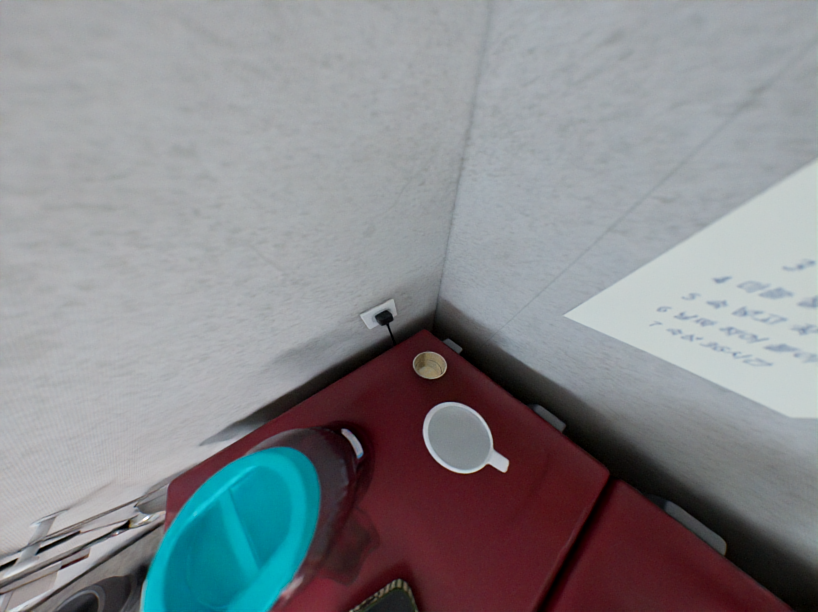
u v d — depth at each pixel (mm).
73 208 105
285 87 117
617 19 113
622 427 338
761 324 148
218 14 90
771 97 98
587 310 243
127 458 283
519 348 410
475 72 171
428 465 306
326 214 188
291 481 157
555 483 281
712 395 205
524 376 474
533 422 339
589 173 163
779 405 170
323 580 233
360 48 122
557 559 233
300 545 133
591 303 233
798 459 187
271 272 199
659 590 213
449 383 401
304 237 192
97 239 118
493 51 158
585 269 215
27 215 99
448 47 147
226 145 120
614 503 264
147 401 229
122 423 231
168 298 163
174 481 314
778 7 86
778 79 95
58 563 371
